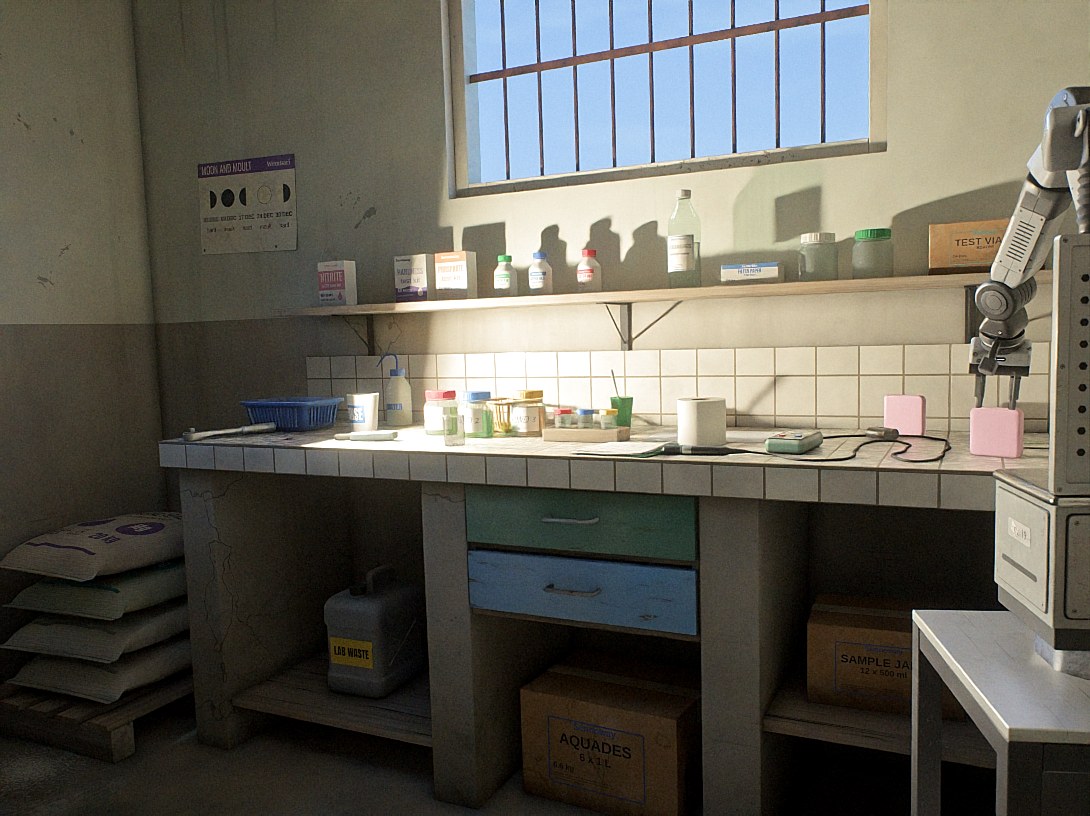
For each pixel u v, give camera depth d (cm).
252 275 293.4
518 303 229.0
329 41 270.8
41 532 278.5
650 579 181.1
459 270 244.6
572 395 246.0
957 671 115.1
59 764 235.7
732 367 225.8
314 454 212.1
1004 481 118.9
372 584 244.4
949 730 169.1
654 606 181.3
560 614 191.0
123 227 303.6
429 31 255.4
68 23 284.3
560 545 189.3
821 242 201.5
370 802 211.6
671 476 173.5
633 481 177.1
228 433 239.3
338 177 274.4
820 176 213.0
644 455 176.6
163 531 262.0
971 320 201.1
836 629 179.8
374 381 274.9
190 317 307.5
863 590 218.1
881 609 188.8
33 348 275.3
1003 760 98.7
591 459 180.6
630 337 238.0
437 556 204.4
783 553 193.5
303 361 287.6
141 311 310.6
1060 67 189.6
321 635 273.6
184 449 230.9
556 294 246.2
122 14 302.1
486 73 256.5
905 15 201.6
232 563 240.5
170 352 313.3
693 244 215.0
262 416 251.7
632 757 198.0
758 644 173.5
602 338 241.5
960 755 161.1
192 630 242.0
